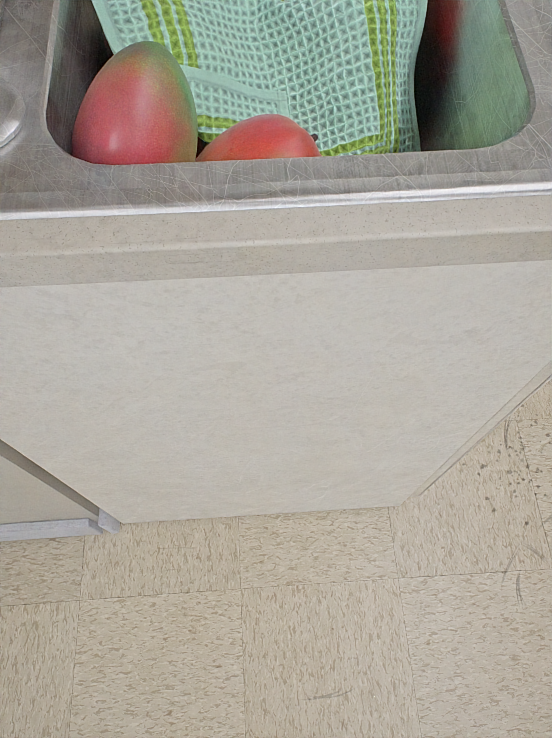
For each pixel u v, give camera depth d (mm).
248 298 397
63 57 417
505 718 1012
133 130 374
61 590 1093
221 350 467
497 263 377
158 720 1007
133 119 372
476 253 356
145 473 804
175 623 1070
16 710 1013
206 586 1097
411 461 838
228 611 1079
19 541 1130
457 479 1186
